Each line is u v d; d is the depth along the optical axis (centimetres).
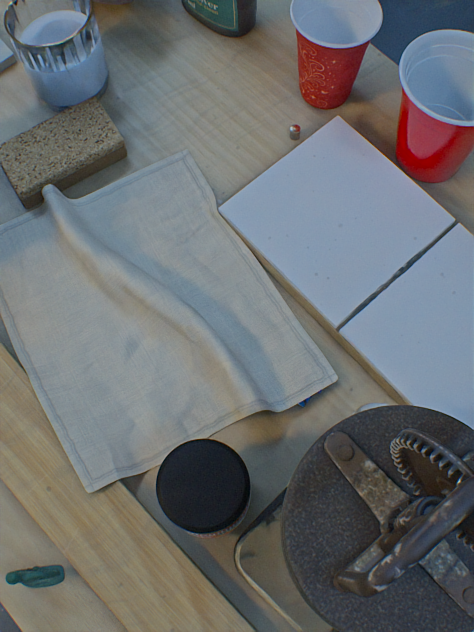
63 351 60.2
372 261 60.2
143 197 65.5
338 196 62.5
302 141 67.5
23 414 56.9
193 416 58.3
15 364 58.4
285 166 63.7
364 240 60.9
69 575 54.1
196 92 69.9
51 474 55.1
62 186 65.4
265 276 62.2
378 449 34.8
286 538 33.4
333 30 65.6
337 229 61.3
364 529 33.5
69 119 65.6
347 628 31.9
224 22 70.0
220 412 58.3
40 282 62.7
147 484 56.5
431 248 60.5
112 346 60.3
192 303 61.5
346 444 34.6
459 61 59.2
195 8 71.2
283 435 57.7
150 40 72.4
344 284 59.5
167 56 71.6
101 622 52.8
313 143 64.5
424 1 183.9
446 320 58.2
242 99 69.4
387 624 31.9
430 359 57.0
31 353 59.9
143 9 74.0
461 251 60.4
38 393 57.3
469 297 58.8
